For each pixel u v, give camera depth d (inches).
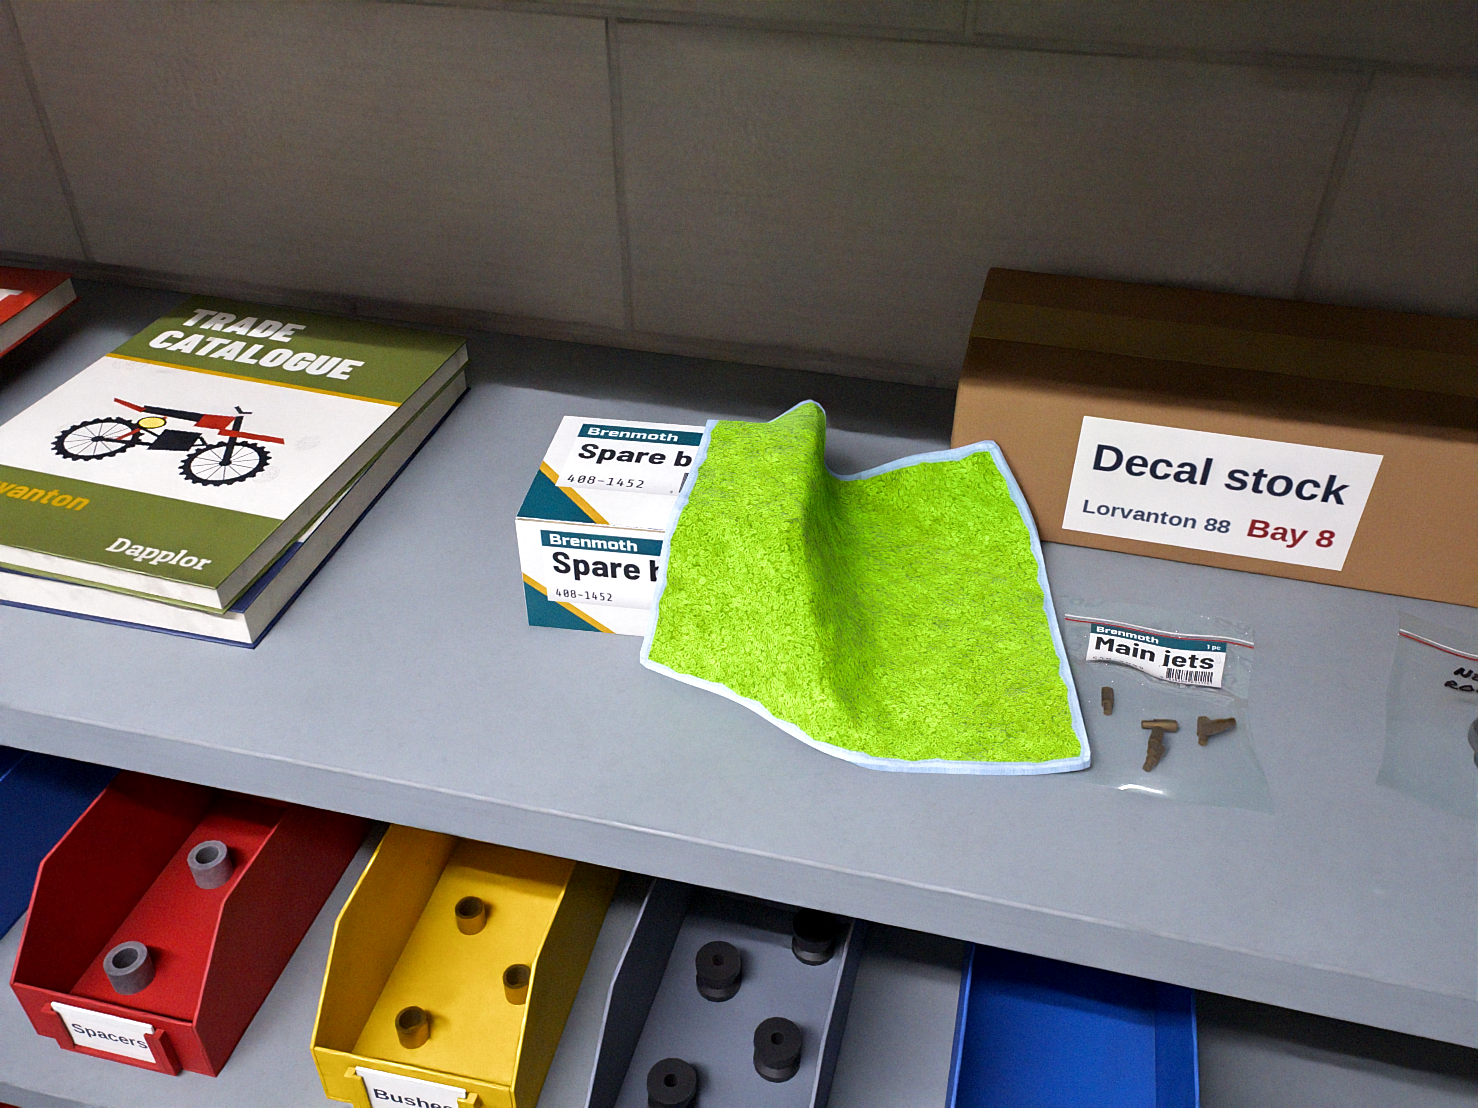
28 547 26.24
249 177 37.47
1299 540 27.70
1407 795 23.39
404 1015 36.50
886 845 22.39
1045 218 32.52
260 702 25.16
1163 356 28.32
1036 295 30.74
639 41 32.36
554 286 37.15
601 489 26.09
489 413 33.88
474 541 29.38
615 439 27.60
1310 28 28.62
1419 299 31.51
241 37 34.94
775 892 22.76
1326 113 29.55
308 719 24.79
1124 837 22.57
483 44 33.39
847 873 21.99
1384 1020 20.89
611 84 33.19
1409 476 26.23
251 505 27.46
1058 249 32.91
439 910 40.15
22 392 34.57
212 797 43.42
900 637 26.47
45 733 25.29
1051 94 30.73
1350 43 28.61
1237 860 22.19
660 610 25.52
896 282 34.51
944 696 25.14
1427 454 25.86
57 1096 35.50
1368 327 29.47
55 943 36.88
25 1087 35.69
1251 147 30.36
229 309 34.75
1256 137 30.20
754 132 33.02
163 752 24.72
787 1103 35.15
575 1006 37.66
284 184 37.33
